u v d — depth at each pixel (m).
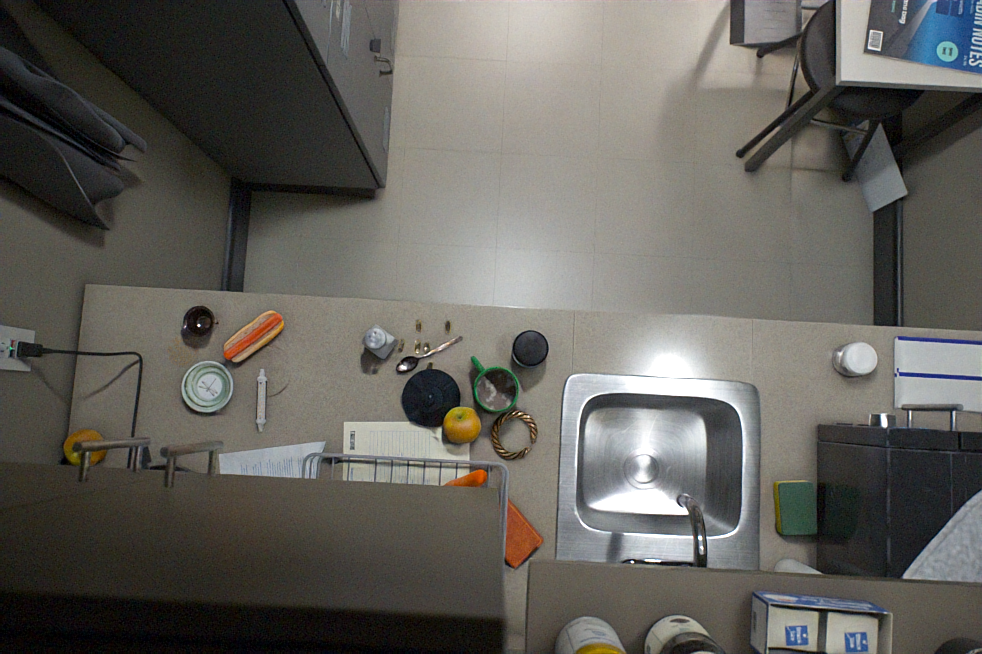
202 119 1.842
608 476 1.621
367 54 1.938
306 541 0.568
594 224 2.454
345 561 0.505
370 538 0.595
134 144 1.502
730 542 1.460
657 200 2.463
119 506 0.689
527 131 2.488
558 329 1.510
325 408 1.491
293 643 0.395
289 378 1.497
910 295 2.244
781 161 2.479
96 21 1.376
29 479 0.848
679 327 1.511
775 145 2.228
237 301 1.514
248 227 2.445
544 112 2.496
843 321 2.420
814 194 2.467
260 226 2.449
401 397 1.493
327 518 0.683
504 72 2.511
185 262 2.013
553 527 1.466
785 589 0.951
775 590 0.951
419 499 0.855
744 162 2.479
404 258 2.439
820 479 1.446
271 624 0.388
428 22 2.530
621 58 2.518
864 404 1.495
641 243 2.447
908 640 0.944
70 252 1.472
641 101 2.501
